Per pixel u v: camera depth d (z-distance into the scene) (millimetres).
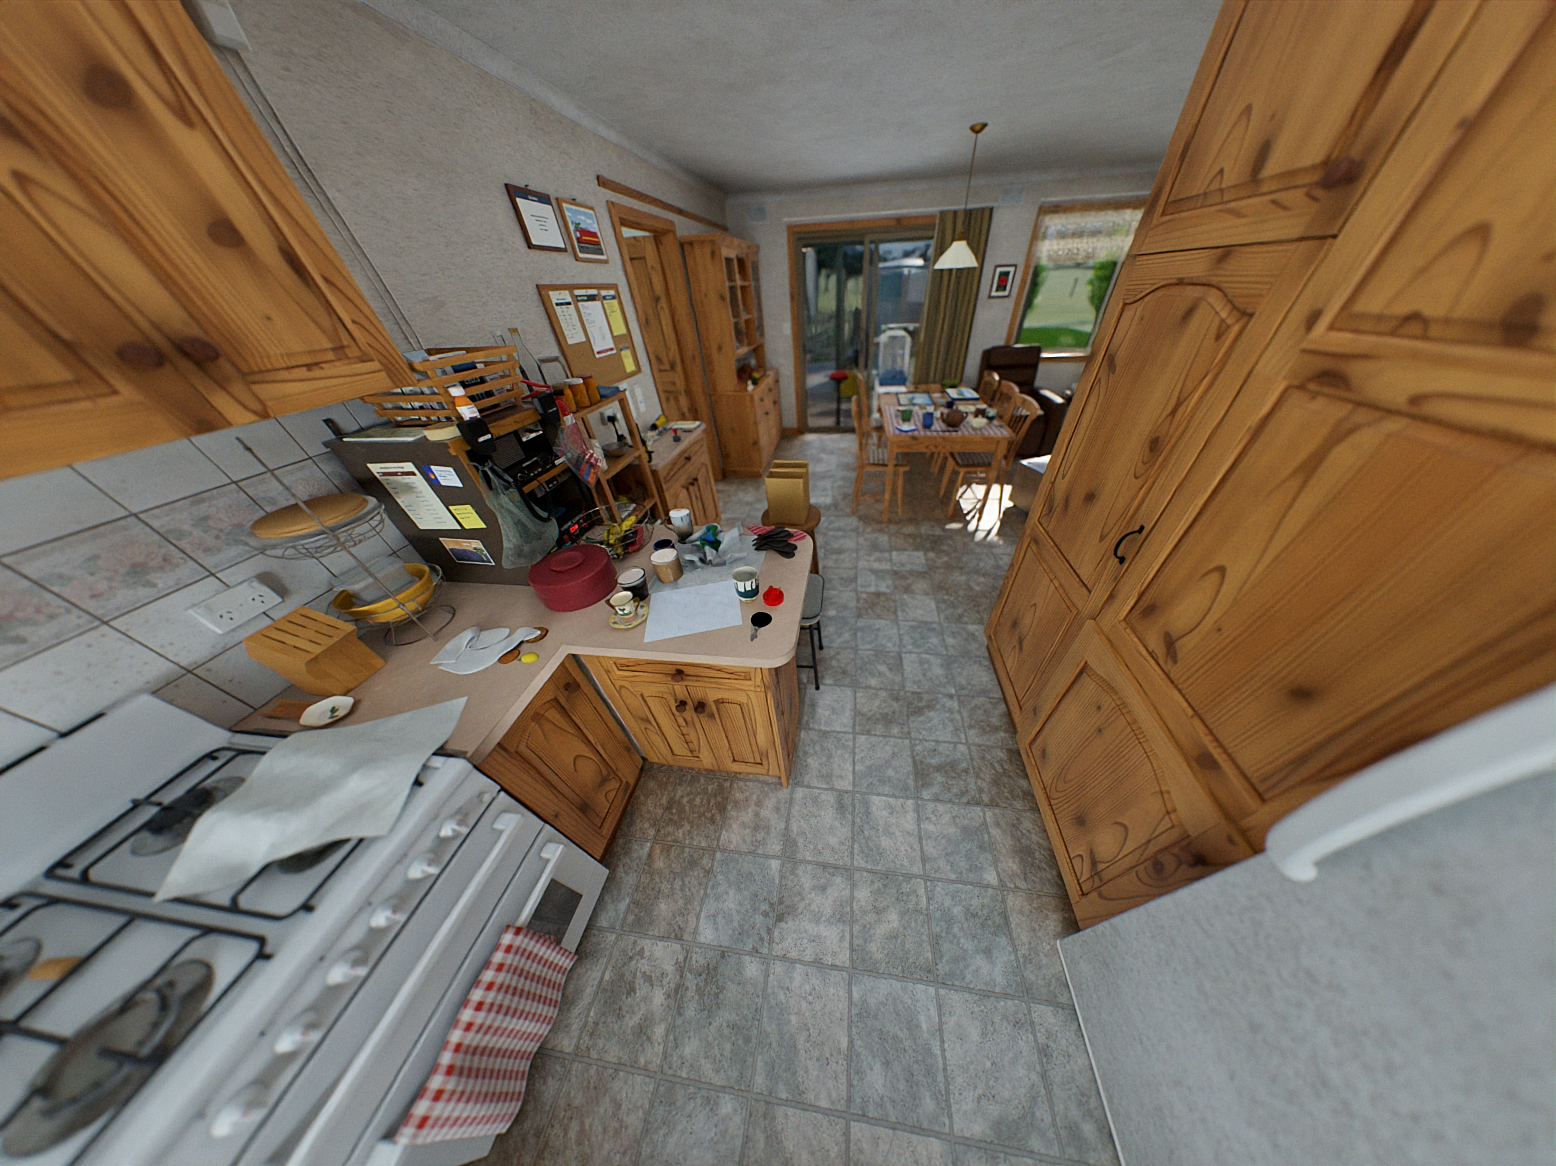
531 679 957
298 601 977
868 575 2647
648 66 1533
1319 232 610
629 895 1295
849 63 1583
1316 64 625
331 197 1010
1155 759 873
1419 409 495
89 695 712
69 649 692
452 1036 726
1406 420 513
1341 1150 481
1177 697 838
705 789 1559
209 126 639
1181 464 849
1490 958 378
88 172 539
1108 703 1023
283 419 938
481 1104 750
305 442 978
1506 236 433
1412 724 491
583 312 1931
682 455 2411
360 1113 623
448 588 1275
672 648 1021
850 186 3609
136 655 757
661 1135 924
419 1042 706
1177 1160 704
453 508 1090
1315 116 623
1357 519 550
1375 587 529
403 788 713
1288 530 637
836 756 1646
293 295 734
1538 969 352
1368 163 554
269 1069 520
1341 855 493
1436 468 478
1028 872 1301
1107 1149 886
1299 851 506
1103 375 1132
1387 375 525
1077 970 1014
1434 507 478
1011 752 1629
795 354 4593
